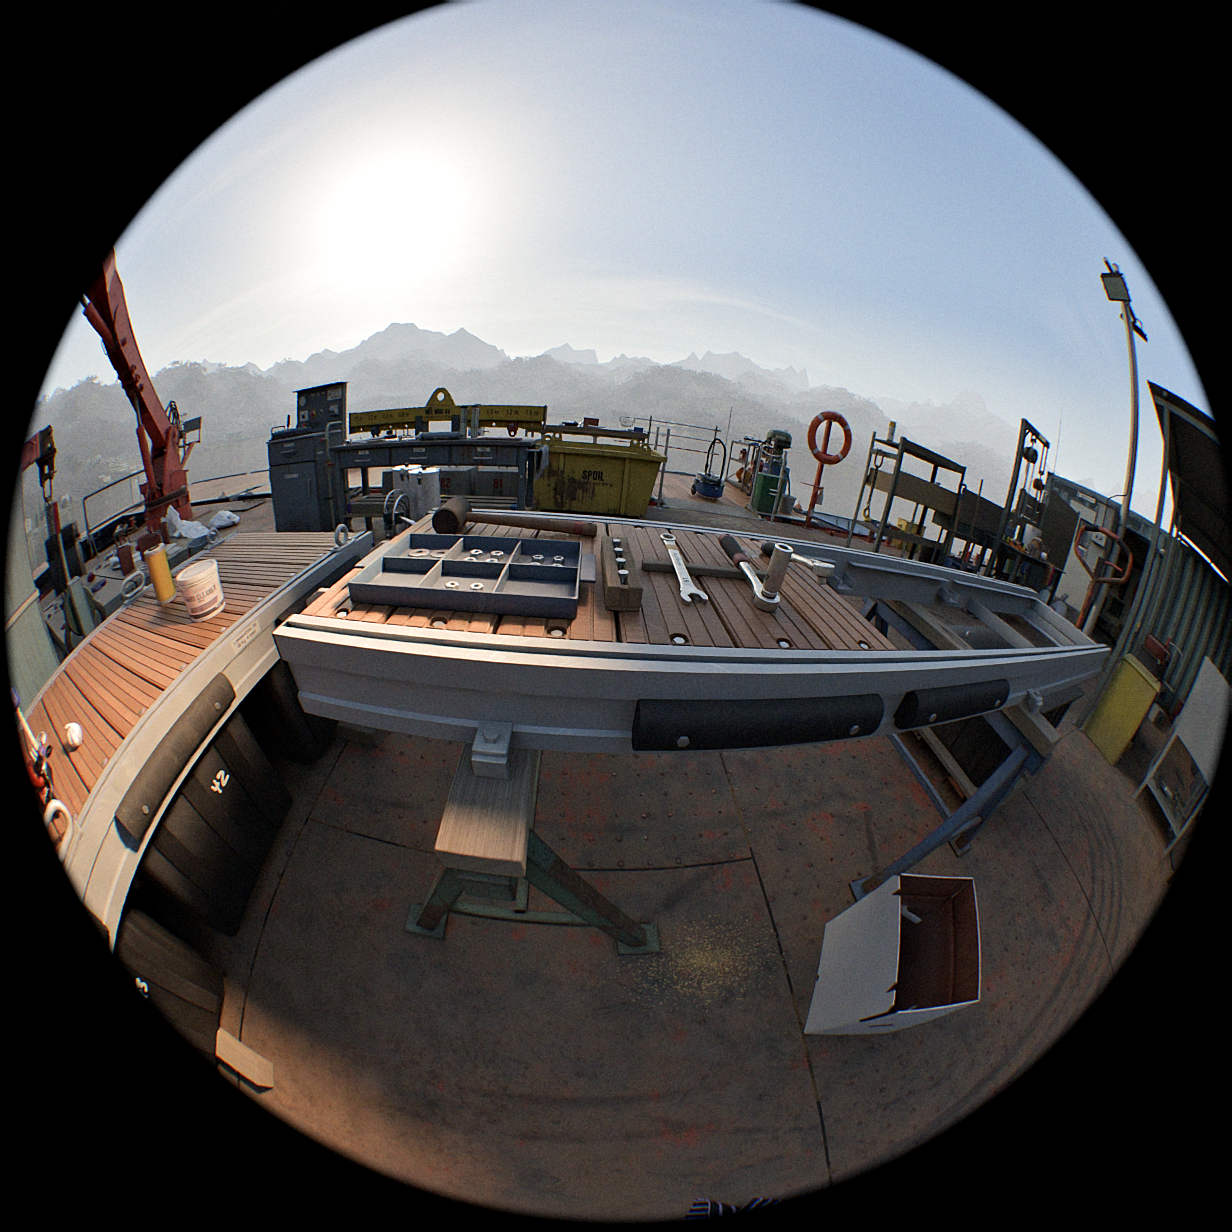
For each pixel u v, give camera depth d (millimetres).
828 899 722
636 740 396
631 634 448
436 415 2449
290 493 2266
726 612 527
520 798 366
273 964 304
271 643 635
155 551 452
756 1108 213
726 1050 378
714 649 437
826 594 639
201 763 389
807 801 1044
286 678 742
